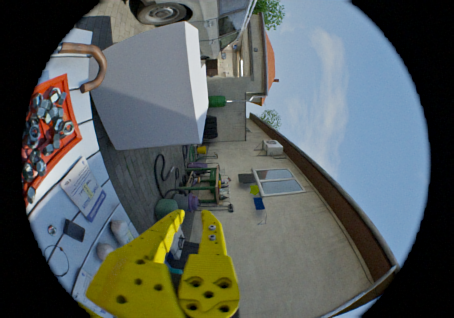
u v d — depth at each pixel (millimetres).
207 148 5895
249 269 1668
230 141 6580
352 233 1731
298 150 4221
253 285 1432
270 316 974
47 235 73
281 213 2621
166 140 953
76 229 140
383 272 673
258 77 5355
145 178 1644
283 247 1937
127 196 1234
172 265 1618
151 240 71
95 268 161
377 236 1138
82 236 149
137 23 938
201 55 3313
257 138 6886
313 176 3335
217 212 2763
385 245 907
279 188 3338
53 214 103
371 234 1286
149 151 1779
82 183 183
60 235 105
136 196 1402
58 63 76
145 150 1671
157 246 71
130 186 1307
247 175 3559
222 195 3077
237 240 2156
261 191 3247
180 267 1626
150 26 1238
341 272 1242
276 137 6075
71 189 153
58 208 118
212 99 5322
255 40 4578
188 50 583
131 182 1333
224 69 10120
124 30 790
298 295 1164
